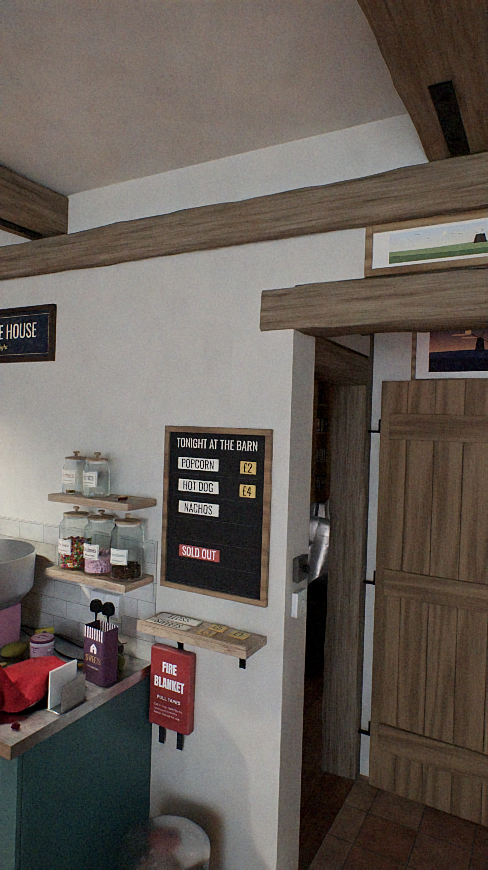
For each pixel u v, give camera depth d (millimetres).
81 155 1979
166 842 1723
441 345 2730
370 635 2901
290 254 1834
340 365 2450
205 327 1995
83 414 2283
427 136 1445
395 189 1601
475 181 1497
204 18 1289
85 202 2286
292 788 1946
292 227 1761
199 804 1993
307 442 1967
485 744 2543
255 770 1883
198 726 1997
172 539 2044
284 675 1852
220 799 1950
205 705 1983
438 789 2645
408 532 2725
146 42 1377
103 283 2235
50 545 2360
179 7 1257
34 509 2421
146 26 1321
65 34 1357
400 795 2734
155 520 2098
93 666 1908
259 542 1869
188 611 2022
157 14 1281
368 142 1709
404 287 1643
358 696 2887
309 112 1662
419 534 2698
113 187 2213
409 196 1581
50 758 1658
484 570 2551
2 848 1581
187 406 2031
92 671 1911
